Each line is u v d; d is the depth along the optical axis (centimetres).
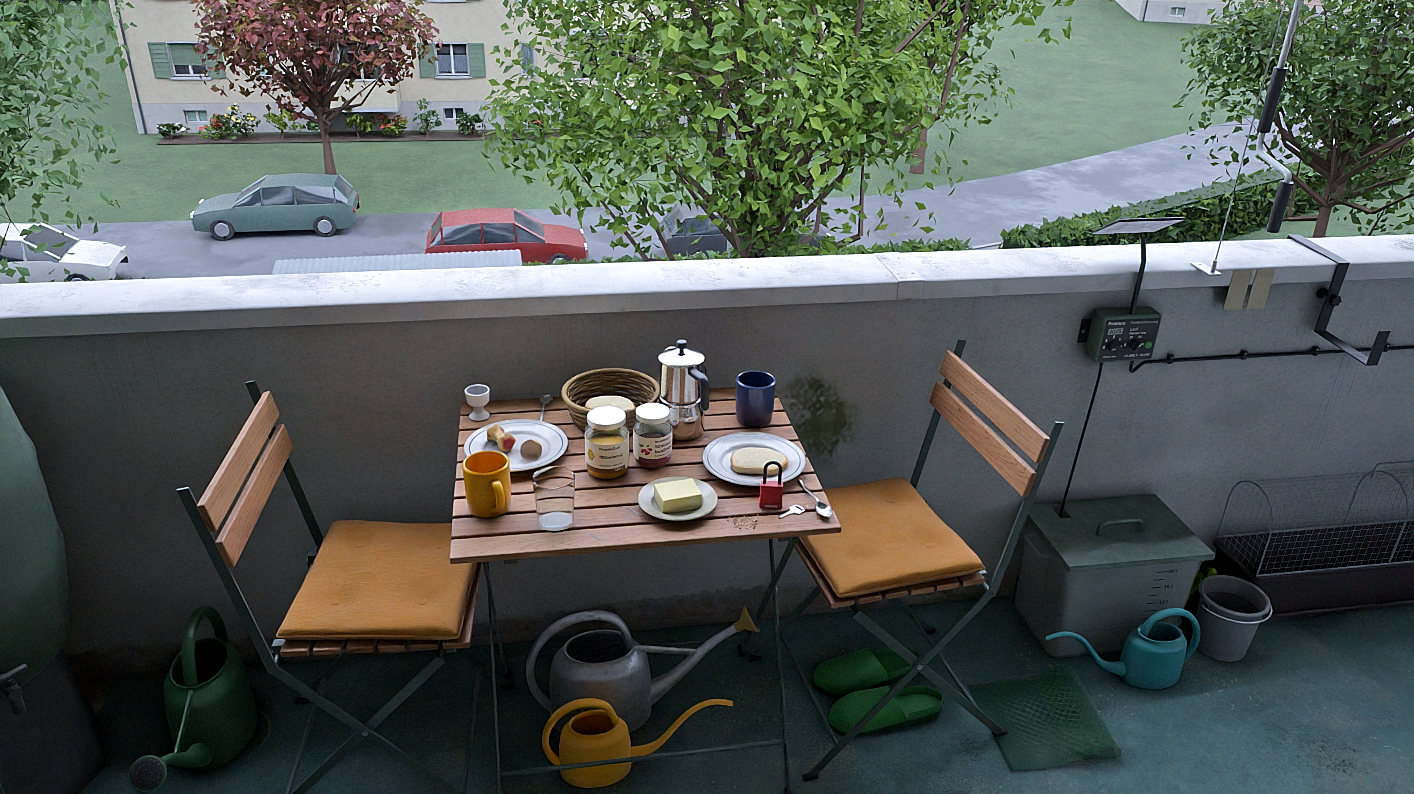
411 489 239.7
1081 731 242.7
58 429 218.6
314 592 201.1
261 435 200.9
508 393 232.6
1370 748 240.9
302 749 222.2
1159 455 273.4
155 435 222.9
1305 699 254.3
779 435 214.5
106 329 207.2
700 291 225.4
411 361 225.1
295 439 228.9
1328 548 293.3
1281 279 250.1
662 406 201.0
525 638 265.2
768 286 227.9
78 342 210.9
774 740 237.8
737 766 230.9
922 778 229.3
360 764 228.4
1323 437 280.3
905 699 247.2
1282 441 278.4
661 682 240.3
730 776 228.3
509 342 227.0
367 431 231.0
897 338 243.4
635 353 233.5
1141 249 239.3
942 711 247.3
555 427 210.6
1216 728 245.1
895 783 227.9
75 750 218.1
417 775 226.1
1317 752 239.4
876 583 209.7
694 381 206.3
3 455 187.0
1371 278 254.5
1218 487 282.1
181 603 243.1
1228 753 238.3
